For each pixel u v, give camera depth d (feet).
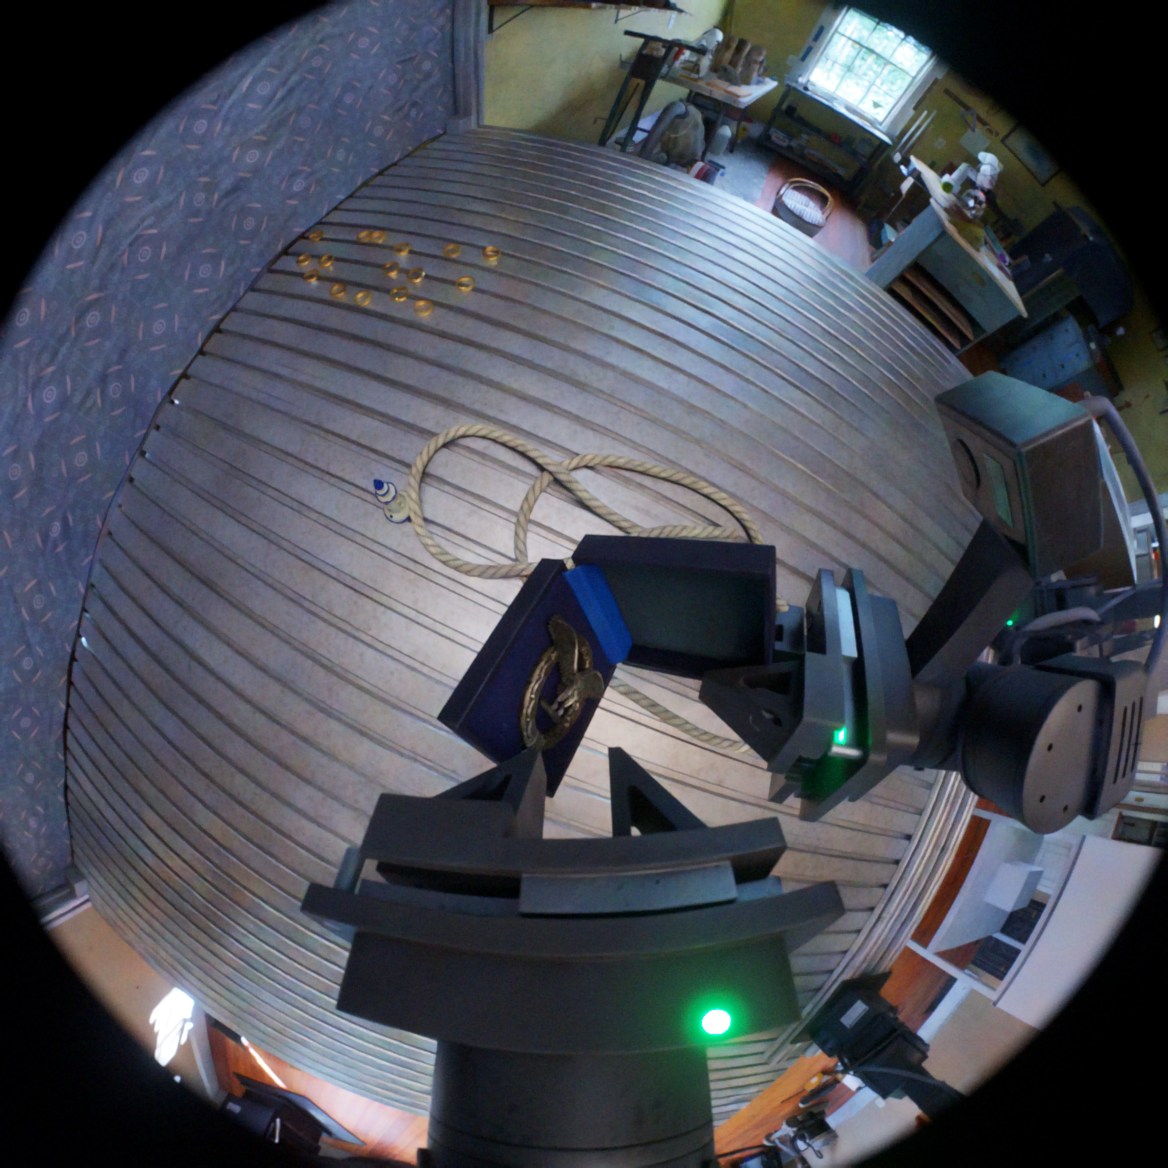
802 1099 3.132
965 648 0.368
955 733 0.391
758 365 1.366
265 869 0.908
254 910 0.865
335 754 1.048
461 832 0.234
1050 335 4.062
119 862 0.726
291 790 0.973
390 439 1.146
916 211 5.269
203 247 0.749
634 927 0.174
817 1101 3.188
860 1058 0.628
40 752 0.563
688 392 1.301
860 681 0.438
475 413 1.213
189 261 0.736
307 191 1.008
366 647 1.068
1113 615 0.638
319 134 0.781
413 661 1.120
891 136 3.820
